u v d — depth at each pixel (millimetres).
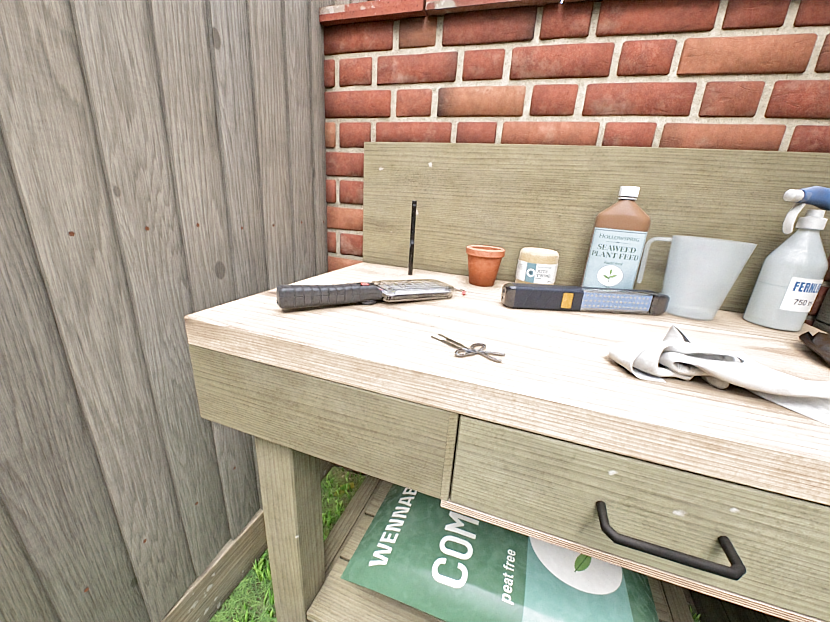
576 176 733
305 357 421
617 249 666
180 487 672
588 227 753
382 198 892
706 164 654
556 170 742
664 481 317
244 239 729
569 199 750
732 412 328
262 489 571
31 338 431
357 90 879
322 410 437
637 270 675
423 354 409
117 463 552
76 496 506
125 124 488
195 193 609
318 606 660
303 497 575
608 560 361
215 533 786
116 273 514
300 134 844
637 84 687
